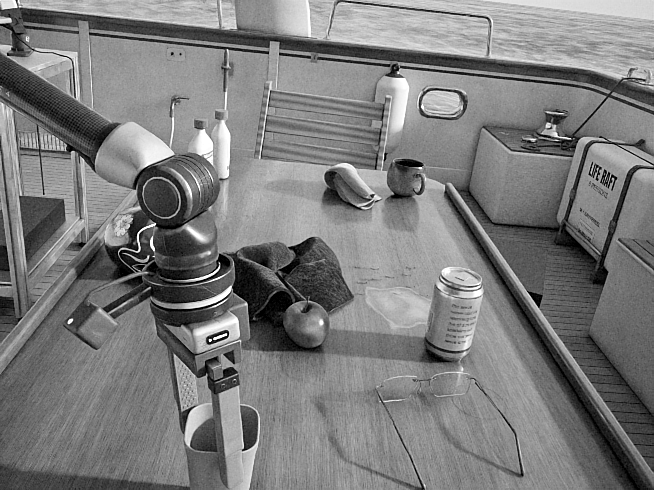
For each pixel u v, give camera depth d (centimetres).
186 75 373.5
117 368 74.1
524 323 95.5
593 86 371.8
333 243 116.7
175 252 43.0
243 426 55.7
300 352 81.4
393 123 369.4
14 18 214.8
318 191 144.6
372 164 208.9
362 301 96.5
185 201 41.2
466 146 397.2
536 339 91.3
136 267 93.4
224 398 45.3
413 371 80.1
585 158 315.2
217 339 44.5
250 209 128.8
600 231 293.8
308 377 76.5
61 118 42.9
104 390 70.0
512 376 81.5
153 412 67.5
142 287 43.7
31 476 57.5
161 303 44.2
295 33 367.3
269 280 86.7
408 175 142.3
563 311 261.7
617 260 227.7
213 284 43.7
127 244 90.6
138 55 367.9
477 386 78.6
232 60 370.6
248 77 375.1
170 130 387.3
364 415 70.9
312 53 369.8
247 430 55.6
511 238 336.4
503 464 65.8
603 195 293.9
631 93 328.5
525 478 64.2
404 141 394.7
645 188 260.7
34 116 43.5
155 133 387.9
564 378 82.4
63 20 358.1
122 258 92.8
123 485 57.7
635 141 321.4
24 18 357.0
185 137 389.5
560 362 84.0
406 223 131.0
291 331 80.3
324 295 93.3
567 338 240.6
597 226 297.1
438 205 144.5
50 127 43.5
